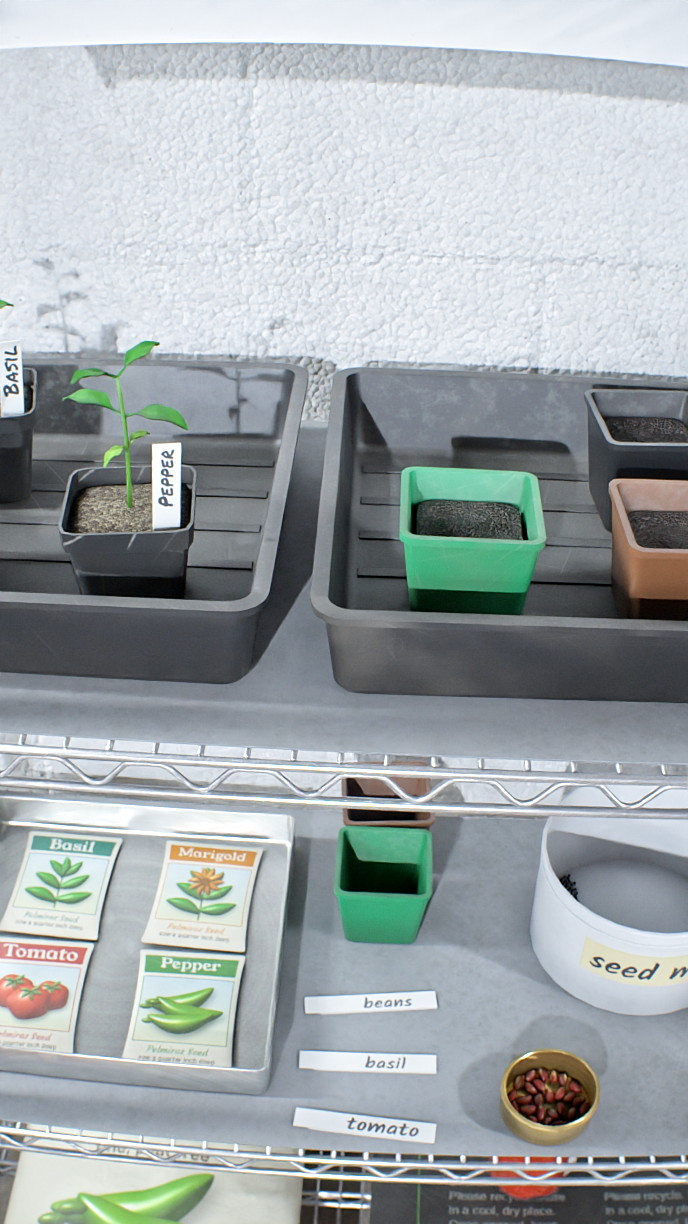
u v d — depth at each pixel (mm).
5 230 851
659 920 1016
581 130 794
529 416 841
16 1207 1105
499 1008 945
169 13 578
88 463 837
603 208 825
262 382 838
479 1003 949
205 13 578
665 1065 899
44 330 897
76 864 1046
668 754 620
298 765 618
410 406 840
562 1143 842
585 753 620
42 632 634
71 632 633
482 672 636
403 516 657
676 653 624
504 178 818
